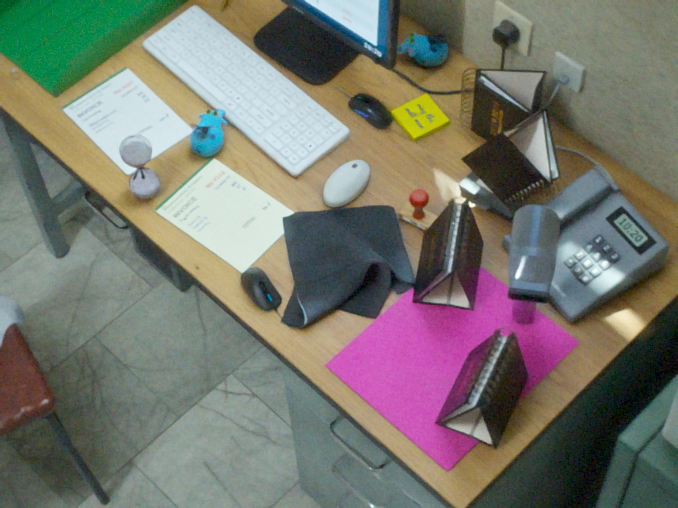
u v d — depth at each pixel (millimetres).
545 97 2371
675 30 2005
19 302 3093
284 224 2267
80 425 2910
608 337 2128
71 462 2861
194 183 2326
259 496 2802
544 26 2241
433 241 2171
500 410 2008
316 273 2204
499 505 2192
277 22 2521
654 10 2012
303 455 2510
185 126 2399
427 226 2241
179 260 2241
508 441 2033
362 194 2304
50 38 2530
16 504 2811
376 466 2224
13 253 3172
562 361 2107
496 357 1956
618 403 2407
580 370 2097
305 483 2630
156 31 2536
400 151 2353
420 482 2019
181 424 2903
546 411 2059
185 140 2385
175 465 2849
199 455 2860
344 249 2187
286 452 2856
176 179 2336
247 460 2849
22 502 2813
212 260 2238
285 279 2212
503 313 2156
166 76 2471
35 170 2880
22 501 2814
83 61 2447
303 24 2516
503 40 2285
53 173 3301
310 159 2331
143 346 3015
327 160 2348
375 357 2119
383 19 2241
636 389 2452
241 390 2944
